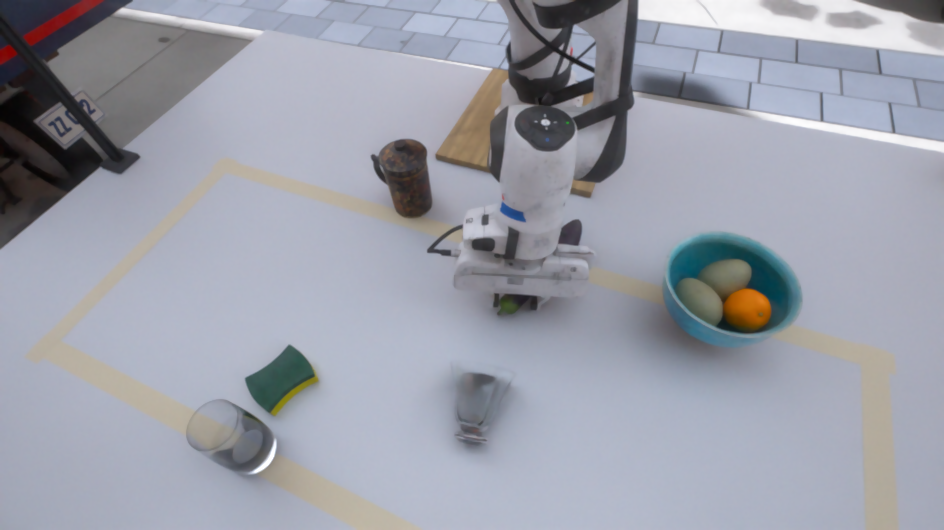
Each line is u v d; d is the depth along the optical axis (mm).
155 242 913
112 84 2597
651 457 622
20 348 795
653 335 723
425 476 629
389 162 804
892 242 788
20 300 855
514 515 594
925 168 877
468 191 931
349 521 604
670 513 583
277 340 767
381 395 699
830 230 812
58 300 848
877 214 824
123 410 716
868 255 777
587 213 875
